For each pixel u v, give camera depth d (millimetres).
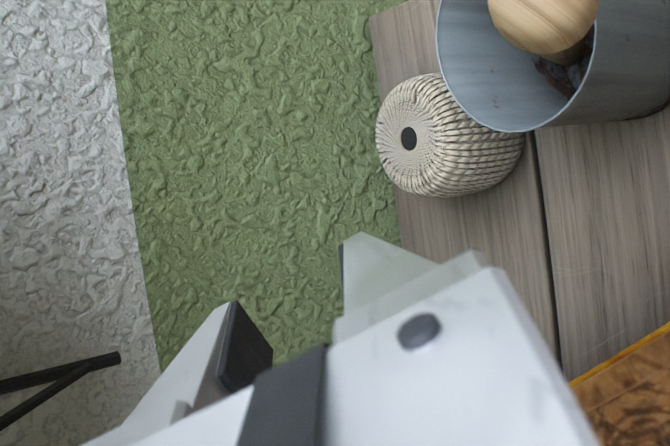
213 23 454
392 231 544
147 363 415
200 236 442
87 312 394
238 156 462
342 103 519
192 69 443
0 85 367
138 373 411
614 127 375
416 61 487
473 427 71
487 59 348
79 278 392
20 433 365
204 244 444
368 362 92
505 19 222
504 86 349
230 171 458
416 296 111
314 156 501
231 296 454
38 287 377
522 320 83
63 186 389
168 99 432
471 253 113
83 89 398
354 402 86
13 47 372
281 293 478
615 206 382
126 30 416
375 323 111
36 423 371
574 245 408
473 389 76
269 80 480
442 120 382
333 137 512
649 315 374
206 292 443
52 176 385
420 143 397
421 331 89
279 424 84
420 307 97
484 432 70
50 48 386
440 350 86
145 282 417
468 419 73
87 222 397
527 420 68
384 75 515
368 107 535
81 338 391
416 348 89
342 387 90
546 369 73
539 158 419
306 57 500
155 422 120
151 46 426
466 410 74
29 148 377
